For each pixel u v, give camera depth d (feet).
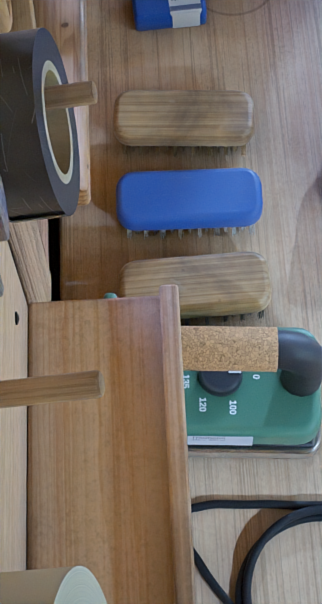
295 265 3.267
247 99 3.352
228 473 3.005
